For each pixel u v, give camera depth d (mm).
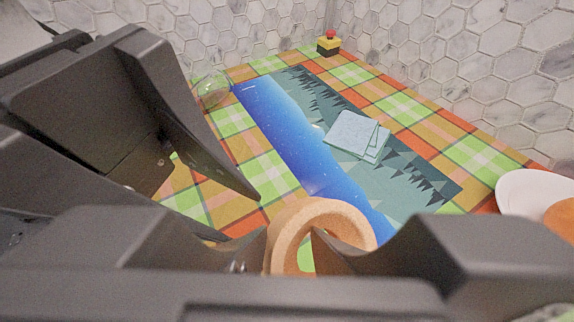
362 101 583
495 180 415
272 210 383
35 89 59
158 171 137
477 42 441
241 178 135
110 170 98
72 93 69
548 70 374
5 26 59
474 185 409
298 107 570
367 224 144
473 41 446
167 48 86
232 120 541
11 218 344
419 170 433
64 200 65
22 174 55
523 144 448
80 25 452
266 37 701
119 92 86
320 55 757
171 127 110
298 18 711
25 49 64
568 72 355
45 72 61
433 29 501
